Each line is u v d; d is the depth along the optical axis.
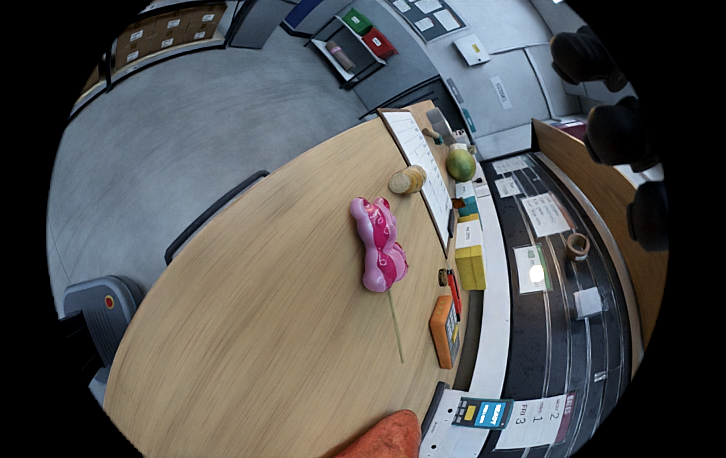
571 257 0.301
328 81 1.614
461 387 0.350
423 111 0.590
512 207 0.698
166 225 0.523
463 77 1.313
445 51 1.160
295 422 0.074
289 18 0.979
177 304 0.053
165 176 0.518
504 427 0.107
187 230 0.125
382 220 0.145
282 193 0.112
